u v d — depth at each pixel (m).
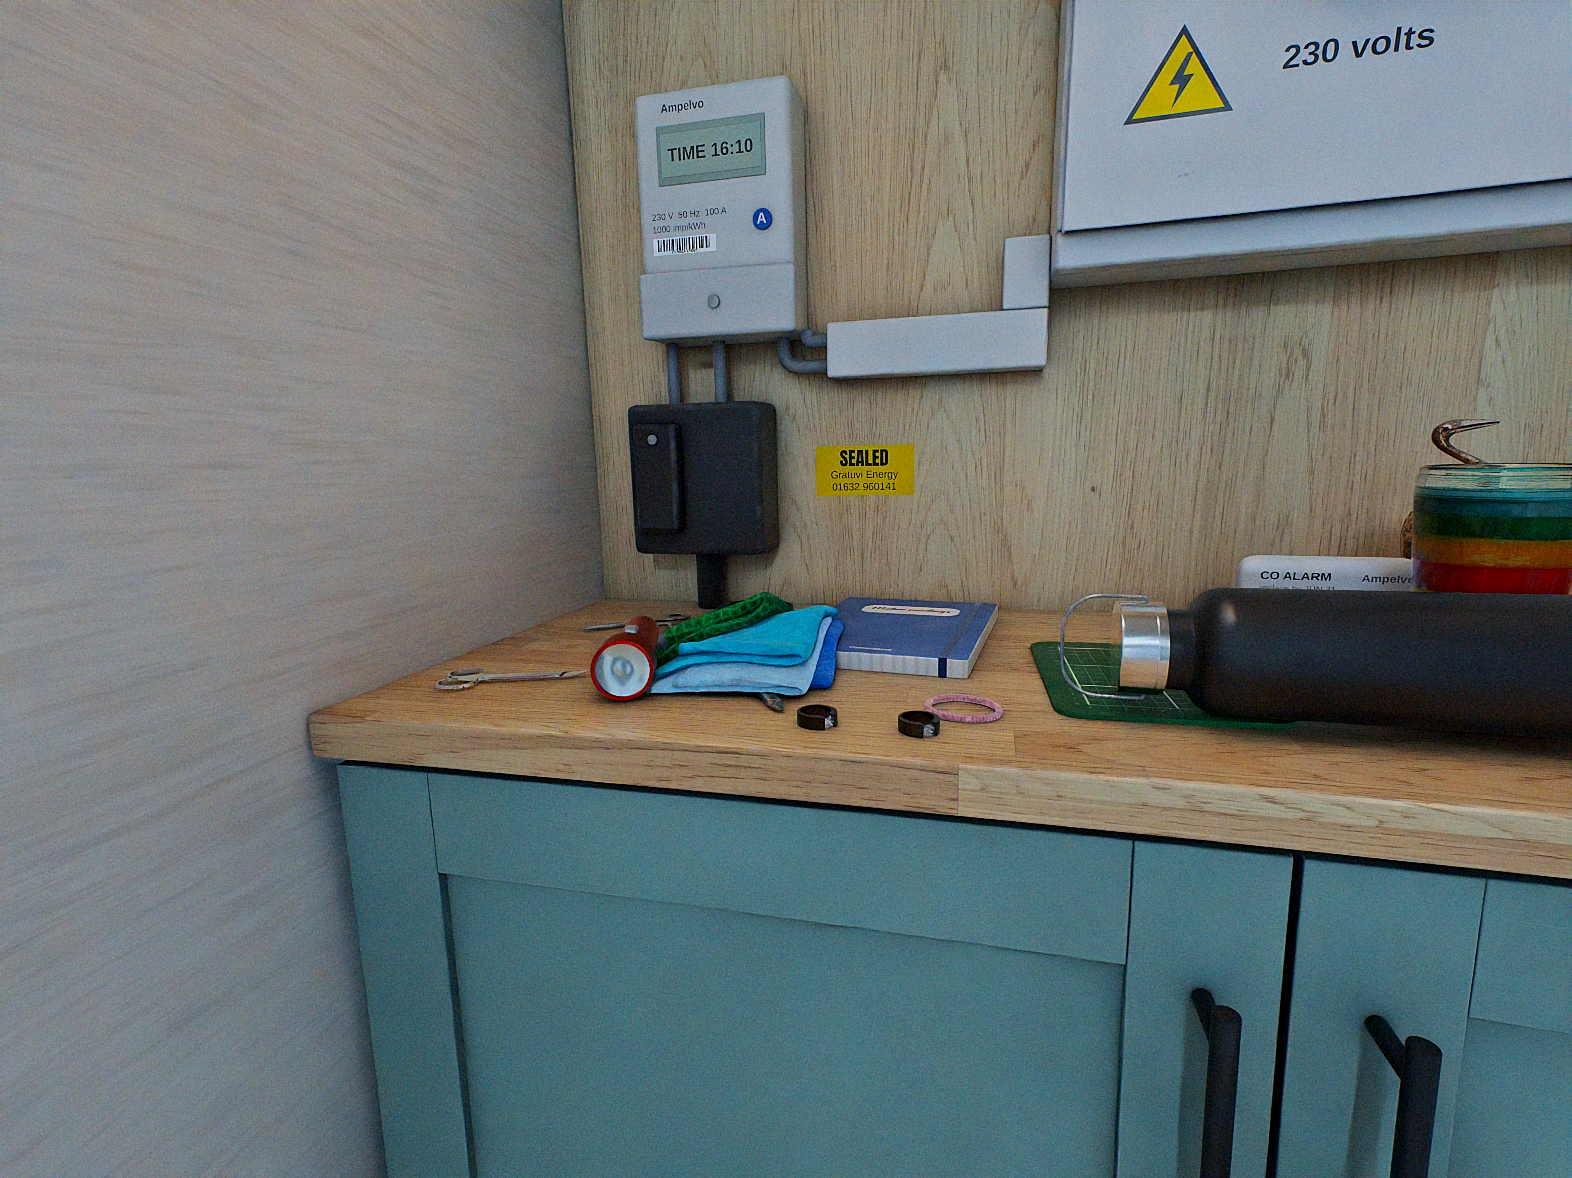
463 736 0.475
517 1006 0.522
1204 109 0.577
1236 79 0.569
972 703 0.492
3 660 0.356
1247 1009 0.391
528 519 0.744
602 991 0.502
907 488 0.779
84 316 0.383
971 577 0.779
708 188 0.712
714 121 0.699
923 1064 0.452
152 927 0.421
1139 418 0.714
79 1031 0.390
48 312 0.369
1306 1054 0.387
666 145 0.714
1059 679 0.528
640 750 0.446
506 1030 0.528
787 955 0.462
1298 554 0.702
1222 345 0.687
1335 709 0.413
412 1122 0.555
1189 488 0.715
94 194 0.387
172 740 0.427
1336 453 0.681
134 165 0.404
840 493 0.797
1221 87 0.572
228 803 0.459
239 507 0.461
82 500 0.383
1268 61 0.563
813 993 0.462
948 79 0.704
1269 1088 0.395
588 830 0.472
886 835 0.423
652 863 0.465
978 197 0.715
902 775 0.408
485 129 0.672
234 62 0.455
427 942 0.521
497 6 0.686
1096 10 0.583
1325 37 0.552
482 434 0.674
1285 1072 0.392
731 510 0.761
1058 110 0.650
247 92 0.462
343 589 0.534
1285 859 0.373
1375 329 0.658
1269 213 0.589
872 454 0.781
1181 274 0.664
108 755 0.397
